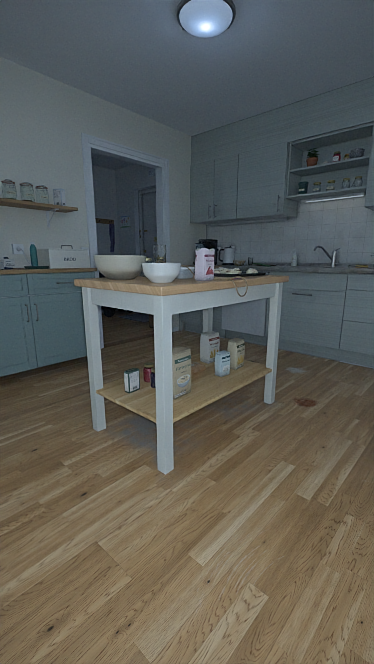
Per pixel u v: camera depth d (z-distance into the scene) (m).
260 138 3.491
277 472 1.525
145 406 1.621
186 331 4.451
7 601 0.950
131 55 2.466
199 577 1.023
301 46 2.355
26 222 2.820
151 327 4.663
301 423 1.979
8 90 2.562
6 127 2.593
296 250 3.772
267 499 1.354
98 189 5.527
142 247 5.737
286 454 1.666
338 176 3.327
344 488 1.420
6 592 0.975
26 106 2.674
